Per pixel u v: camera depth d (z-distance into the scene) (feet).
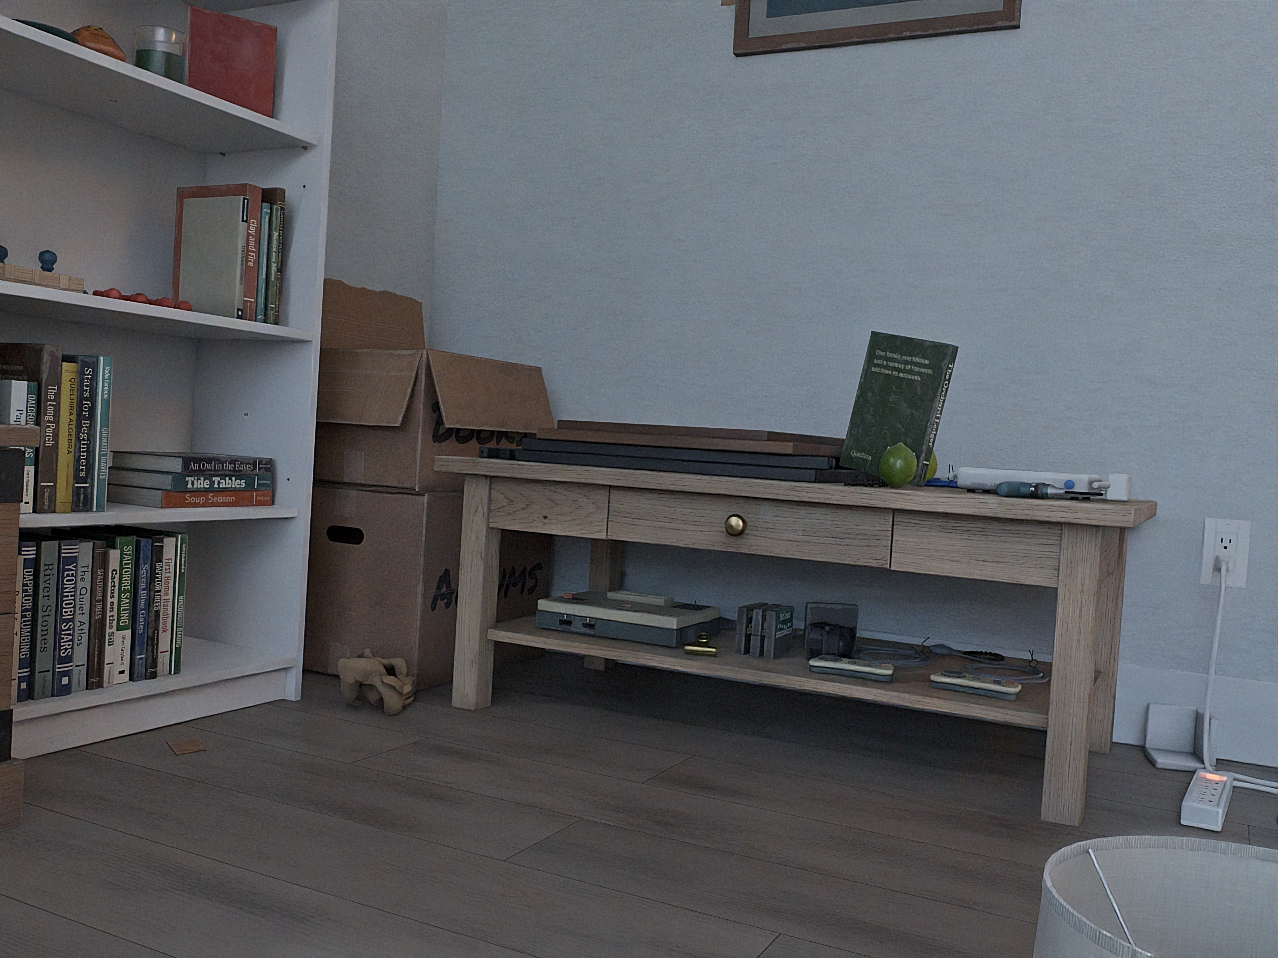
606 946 3.538
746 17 7.637
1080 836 4.892
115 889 3.731
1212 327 6.447
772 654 6.085
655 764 5.584
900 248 7.240
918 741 6.371
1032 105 6.884
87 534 5.522
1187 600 6.501
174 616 5.748
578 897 3.903
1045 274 6.849
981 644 7.011
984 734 6.635
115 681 5.470
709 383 7.825
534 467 6.119
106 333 6.202
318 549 7.110
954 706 5.320
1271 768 6.264
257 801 4.677
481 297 8.667
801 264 7.533
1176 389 6.529
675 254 7.943
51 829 4.225
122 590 5.468
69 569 5.176
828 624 6.129
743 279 7.716
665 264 7.977
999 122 6.970
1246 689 6.327
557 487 6.218
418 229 8.685
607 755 5.690
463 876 4.024
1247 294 6.370
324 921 3.590
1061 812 5.031
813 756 5.915
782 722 6.618
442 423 6.959
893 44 7.263
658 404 7.999
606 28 8.191
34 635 5.080
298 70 6.393
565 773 5.339
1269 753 6.276
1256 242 6.350
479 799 4.881
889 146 7.273
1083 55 6.756
